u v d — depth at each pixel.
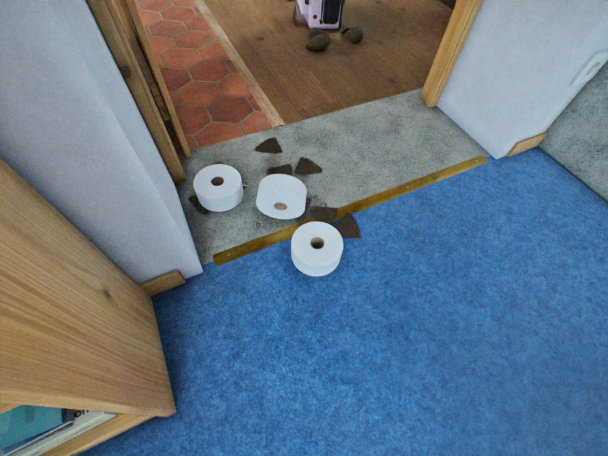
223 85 1.224
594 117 0.931
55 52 0.316
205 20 1.511
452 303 0.771
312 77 1.287
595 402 0.664
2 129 0.348
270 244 0.836
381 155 1.051
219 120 1.107
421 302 0.768
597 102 0.912
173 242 0.638
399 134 1.116
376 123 1.143
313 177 0.979
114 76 0.530
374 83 1.287
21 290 0.308
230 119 1.113
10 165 0.381
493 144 1.059
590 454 0.611
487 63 0.979
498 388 0.669
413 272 0.812
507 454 0.604
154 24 1.463
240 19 1.535
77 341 0.369
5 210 0.330
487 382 0.674
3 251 0.303
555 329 0.748
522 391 0.668
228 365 0.666
